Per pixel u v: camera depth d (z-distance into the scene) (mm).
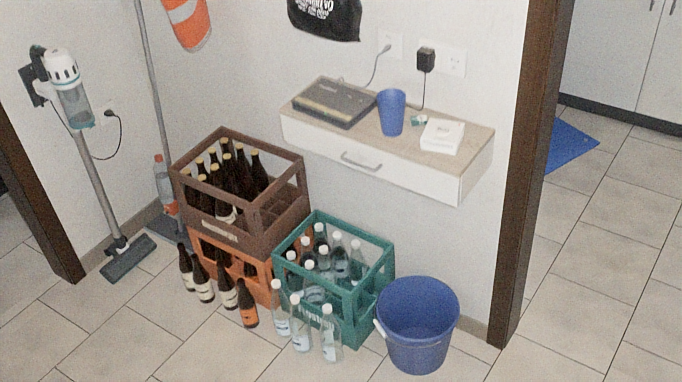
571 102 3447
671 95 3048
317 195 2514
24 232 3049
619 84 3163
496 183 1947
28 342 2576
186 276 2636
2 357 2531
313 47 2054
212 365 2436
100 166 2698
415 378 2335
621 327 2434
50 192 2538
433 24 1743
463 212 2102
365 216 2417
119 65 2607
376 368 2379
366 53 1941
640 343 2378
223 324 2573
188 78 2552
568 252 2723
